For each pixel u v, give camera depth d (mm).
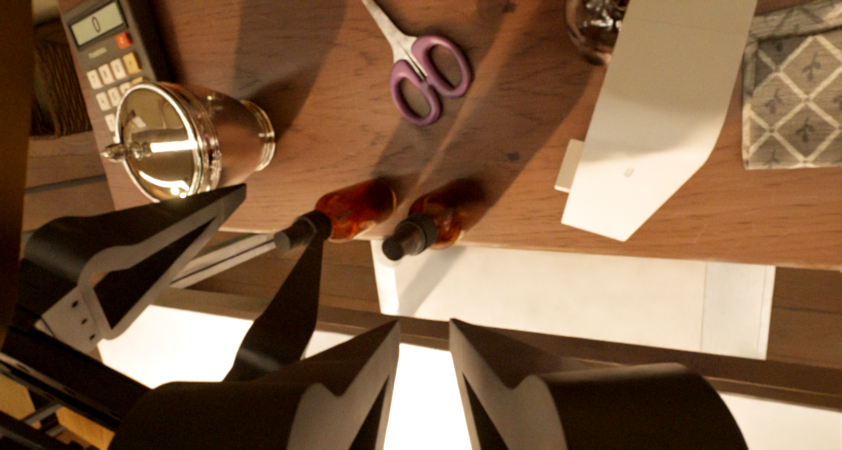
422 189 353
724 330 931
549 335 375
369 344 94
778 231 259
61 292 132
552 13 277
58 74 1226
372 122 355
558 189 307
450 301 1086
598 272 909
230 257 794
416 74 320
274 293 1728
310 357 85
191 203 173
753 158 241
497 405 72
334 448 61
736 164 258
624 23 145
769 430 275
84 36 439
